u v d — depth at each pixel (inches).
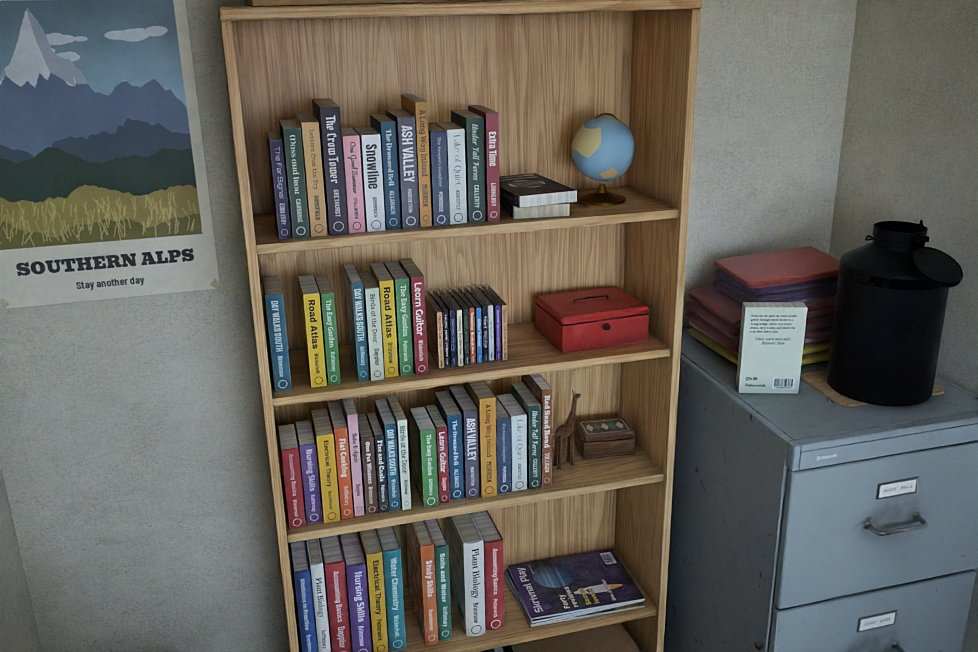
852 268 68.83
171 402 77.15
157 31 67.70
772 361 72.01
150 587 82.10
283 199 64.50
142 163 70.36
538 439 76.43
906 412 69.24
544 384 76.15
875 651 73.58
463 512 75.60
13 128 67.18
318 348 68.80
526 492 77.38
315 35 69.90
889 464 67.45
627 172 80.55
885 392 69.53
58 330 72.76
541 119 76.89
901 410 69.58
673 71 70.27
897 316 67.44
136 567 81.11
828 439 65.35
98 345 73.98
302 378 71.36
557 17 74.49
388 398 76.41
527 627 82.55
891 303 67.28
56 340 72.96
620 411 88.08
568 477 79.64
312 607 76.18
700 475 79.05
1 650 69.84
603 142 71.40
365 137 64.62
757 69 81.90
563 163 78.69
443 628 80.73
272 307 66.99
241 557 83.60
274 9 58.61
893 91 79.14
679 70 69.33
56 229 70.21
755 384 72.75
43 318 72.15
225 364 77.36
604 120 72.25
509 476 76.91
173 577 82.40
